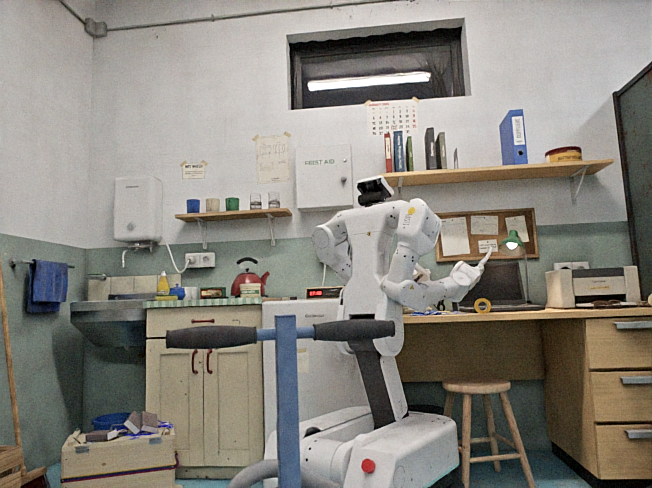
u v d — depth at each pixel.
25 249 2.465
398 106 2.866
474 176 2.632
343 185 2.713
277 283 2.823
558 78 2.775
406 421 1.776
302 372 2.185
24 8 2.535
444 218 2.742
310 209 2.776
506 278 2.479
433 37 3.071
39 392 2.511
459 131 2.805
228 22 3.069
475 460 1.969
